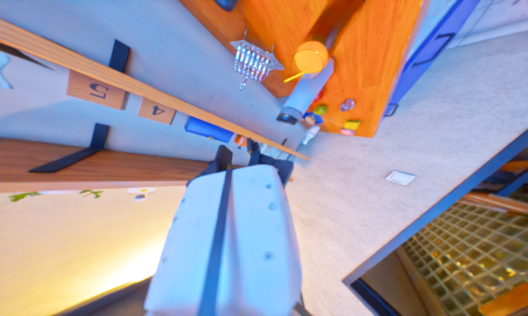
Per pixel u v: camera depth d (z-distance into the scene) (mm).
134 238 592
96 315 703
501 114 459
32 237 366
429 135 571
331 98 440
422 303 1362
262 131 705
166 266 58
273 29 265
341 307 610
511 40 490
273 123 722
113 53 268
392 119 686
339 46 248
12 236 339
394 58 232
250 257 51
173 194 583
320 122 717
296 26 241
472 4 398
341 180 778
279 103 659
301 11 213
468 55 558
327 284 675
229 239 57
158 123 392
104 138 334
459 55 578
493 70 499
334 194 783
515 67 467
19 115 248
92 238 473
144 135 388
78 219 410
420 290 1483
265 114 644
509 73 472
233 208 70
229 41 349
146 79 323
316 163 936
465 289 1203
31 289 446
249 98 535
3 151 216
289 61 339
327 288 670
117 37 263
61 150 276
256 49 320
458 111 532
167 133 423
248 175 91
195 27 322
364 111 443
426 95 617
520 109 436
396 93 478
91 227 448
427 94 616
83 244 466
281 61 350
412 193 555
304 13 214
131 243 599
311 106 562
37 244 382
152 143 413
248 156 757
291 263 50
